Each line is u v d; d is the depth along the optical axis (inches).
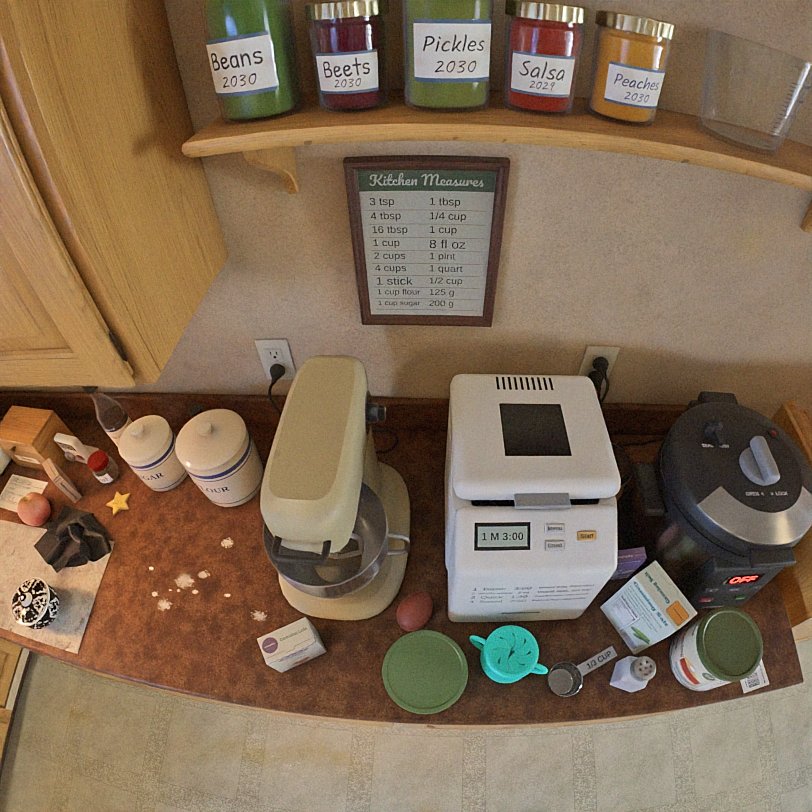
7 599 30.09
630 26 13.48
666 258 27.35
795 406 33.65
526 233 27.10
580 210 25.54
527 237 27.31
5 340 18.36
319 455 23.65
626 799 45.26
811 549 29.54
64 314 16.86
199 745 51.31
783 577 32.75
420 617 28.91
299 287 31.16
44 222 13.66
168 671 27.84
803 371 33.76
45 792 42.89
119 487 38.08
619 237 26.63
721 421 27.71
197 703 55.25
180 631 29.87
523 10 13.85
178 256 22.67
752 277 27.47
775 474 23.12
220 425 34.26
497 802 46.89
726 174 22.29
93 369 19.52
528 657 25.36
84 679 55.73
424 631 27.40
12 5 8.48
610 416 38.78
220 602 31.50
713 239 25.76
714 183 22.88
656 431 40.09
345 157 23.83
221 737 52.33
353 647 29.52
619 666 26.76
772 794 41.21
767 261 26.29
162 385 39.83
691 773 46.08
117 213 17.08
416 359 36.02
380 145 23.36
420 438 41.24
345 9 13.87
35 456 36.91
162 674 27.66
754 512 23.18
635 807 44.33
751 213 23.88
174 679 27.50
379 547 31.21
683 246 26.50
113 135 15.79
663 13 16.24
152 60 17.13
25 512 33.03
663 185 23.56
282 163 21.84
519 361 35.56
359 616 30.02
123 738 50.65
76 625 29.38
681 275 28.20
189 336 35.02
